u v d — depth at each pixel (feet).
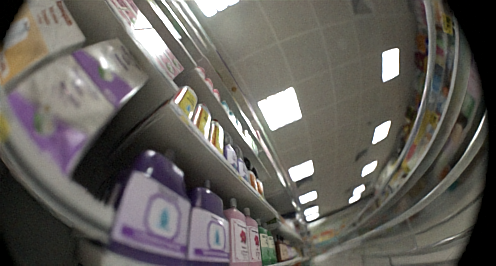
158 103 1.287
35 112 0.191
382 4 2.194
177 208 0.883
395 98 5.793
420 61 2.879
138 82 0.927
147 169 0.810
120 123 1.451
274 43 4.616
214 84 3.250
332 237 17.333
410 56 3.456
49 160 0.250
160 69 1.158
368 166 11.124
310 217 19.914
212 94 2.239
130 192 0.655
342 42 4.220
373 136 8.202
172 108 1.154
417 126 1.272
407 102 5.832
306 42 4.497
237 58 5.032
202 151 1.507
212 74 3.080
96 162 1.401
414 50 3.021
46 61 0.228
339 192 14.391
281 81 5.711
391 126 7.533
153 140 1.371
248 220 1.853
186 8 3.099
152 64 1.039
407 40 2.858
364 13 2.976
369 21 3.171
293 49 4.746
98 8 0.530
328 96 6.147
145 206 0.673
